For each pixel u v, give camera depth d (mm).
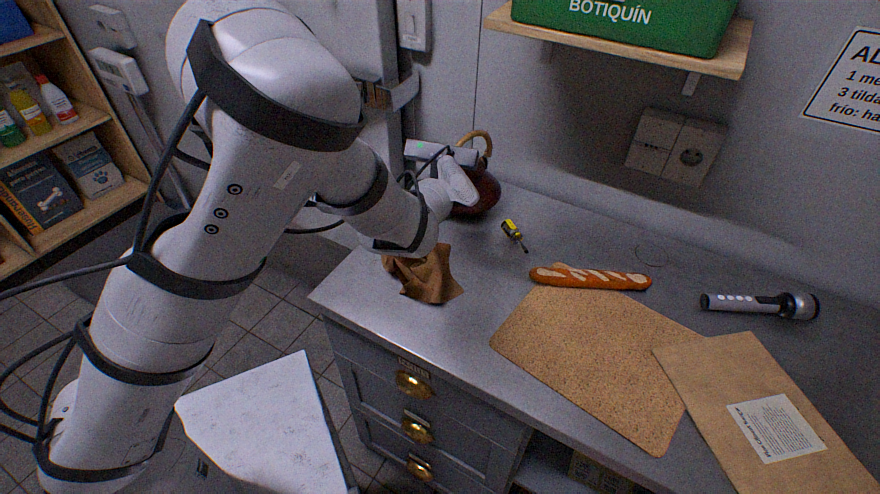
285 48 237
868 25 650
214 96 228
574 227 1033
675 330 828
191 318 323
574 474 1003
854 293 898
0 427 370
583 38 653
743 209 907
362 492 1440
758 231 919
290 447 722
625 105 898
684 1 568
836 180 792
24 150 1836
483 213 1066
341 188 401
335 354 1061
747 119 804
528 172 1123
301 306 1968
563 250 980
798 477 649
